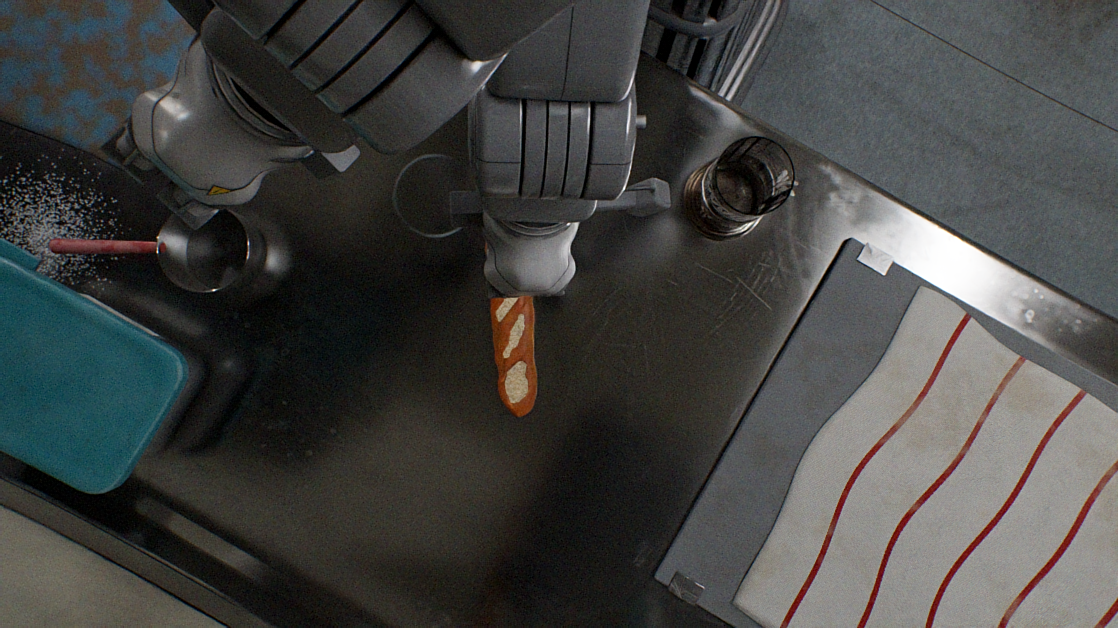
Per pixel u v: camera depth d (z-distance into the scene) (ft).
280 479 2.488
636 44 0.992
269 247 2.506
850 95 5.557
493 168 1.109
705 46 3.680
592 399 2.495
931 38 5.566
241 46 0.872
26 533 2.238
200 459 2.490
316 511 2.486
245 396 2.495
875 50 5.564
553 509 2.486
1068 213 5.537
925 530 2.455
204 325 2.500
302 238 2.507
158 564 2.286
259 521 2.485
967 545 2.454
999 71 5.559
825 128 5.551
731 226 2.357
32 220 2.508
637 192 1.621
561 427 2.492
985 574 2.452
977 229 5.534
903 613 2.446
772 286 2.504
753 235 2.508
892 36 5.567
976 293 2.502
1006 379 2.460
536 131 1.086
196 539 2.455
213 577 2.340
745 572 2.455
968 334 2.468
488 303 2.502
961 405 2.462
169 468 2.489
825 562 2.453
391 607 2.479
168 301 2.502
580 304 2.502
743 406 2.494
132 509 2.444
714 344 2.499
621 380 2.496
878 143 5.549
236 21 0.737
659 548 2.483
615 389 2.495
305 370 2.497
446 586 2.480
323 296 2.502
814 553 2.453
